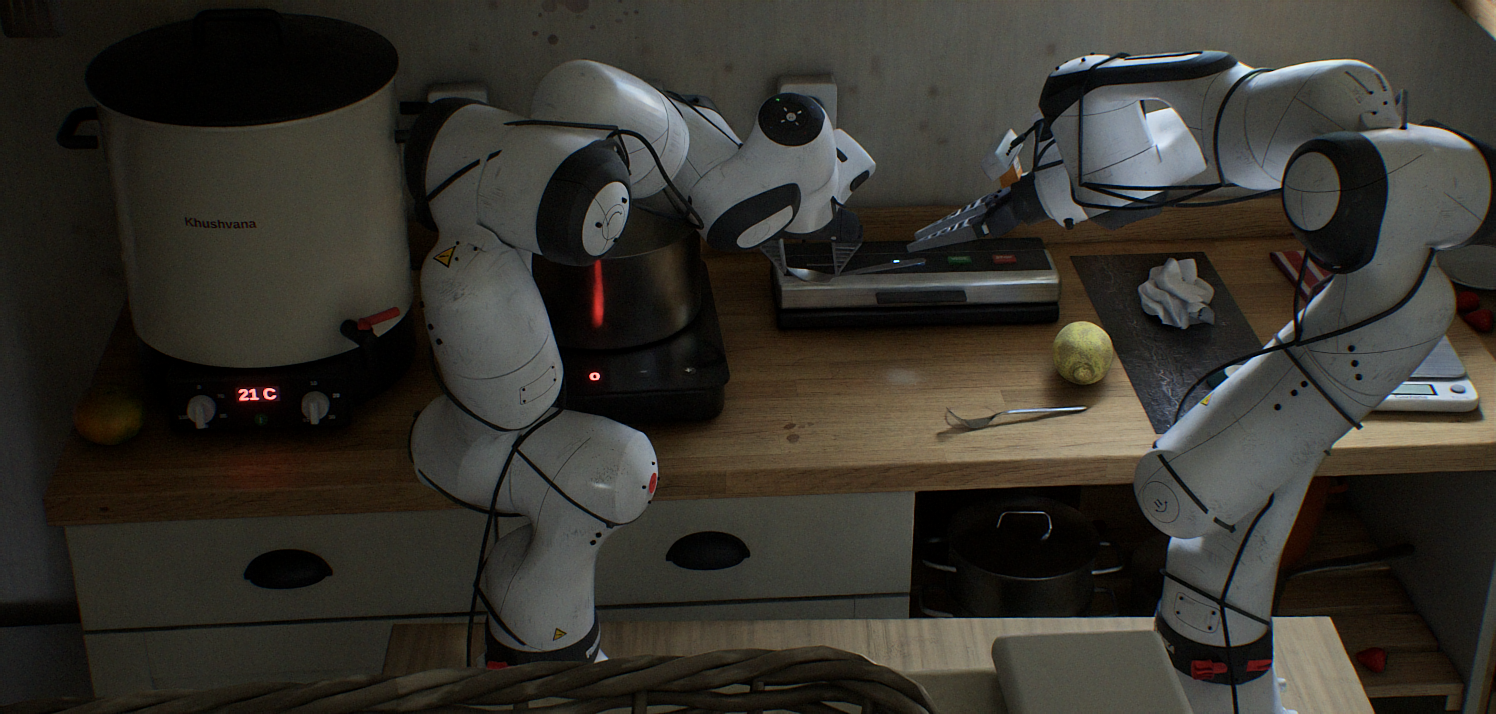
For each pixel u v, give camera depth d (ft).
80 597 8.065
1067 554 8.722
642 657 1.650
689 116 7.111
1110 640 2.318
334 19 8.435
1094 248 9.694
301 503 7.852
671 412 8.166
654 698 1.663
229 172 7.602
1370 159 5.844
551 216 5.781
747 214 7.001
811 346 8.830
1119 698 2.227
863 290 8.853
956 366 8.680
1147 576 8.997
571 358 8.299
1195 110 6.582
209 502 7.817
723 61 9.230
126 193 7.827
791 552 8.239
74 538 7.936
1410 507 9.479
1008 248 9.215
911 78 9.342
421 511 8.005
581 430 6.513
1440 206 5.943
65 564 10.211
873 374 8.615
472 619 6.801
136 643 8.189
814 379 8.575
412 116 9.237
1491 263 9.818
